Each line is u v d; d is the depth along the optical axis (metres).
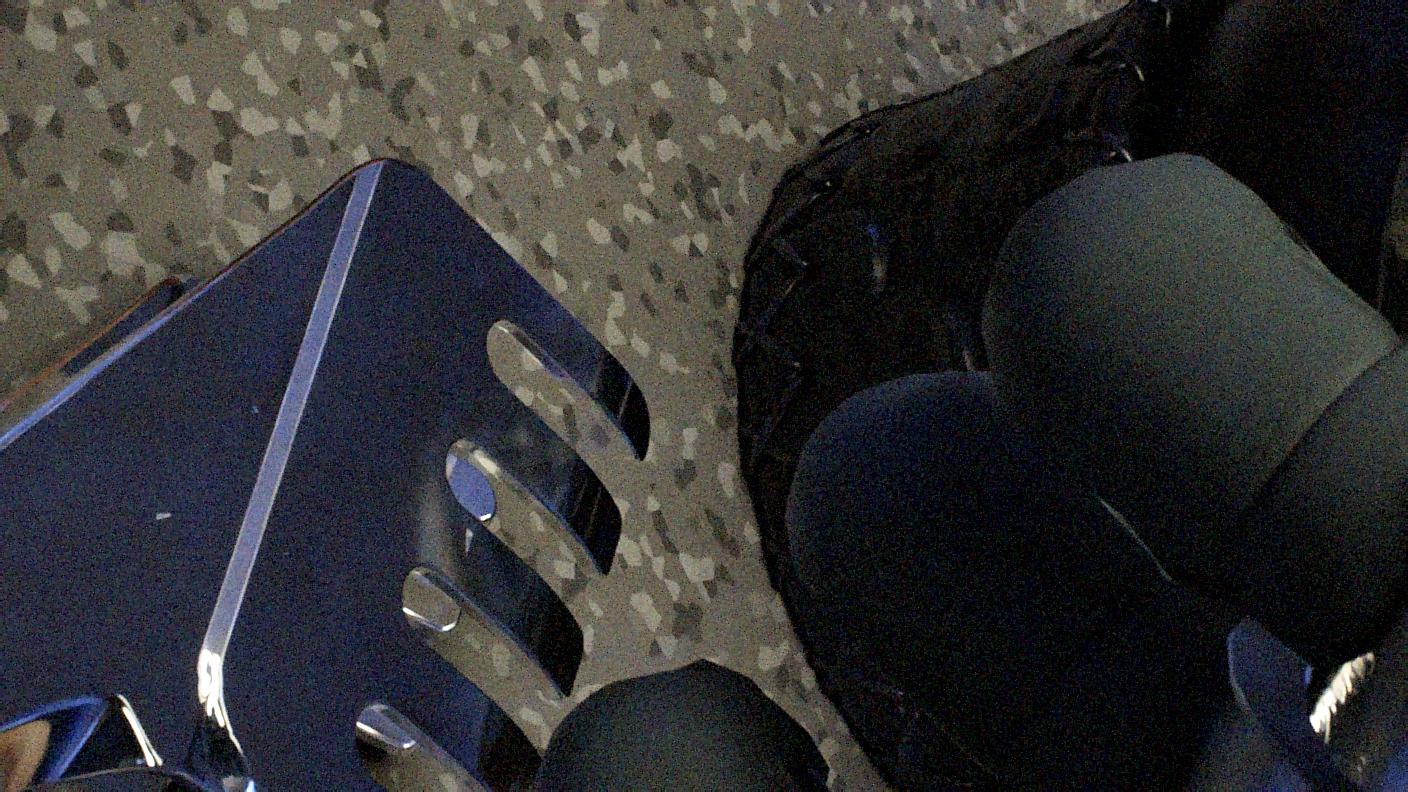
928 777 0.270
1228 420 0.114
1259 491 0.113
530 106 0.268
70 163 0.224
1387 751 0.111
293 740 0.187
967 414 0.136
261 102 0.242
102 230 0.224
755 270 0.283
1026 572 0.131
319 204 0.204
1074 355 0.118
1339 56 0.239
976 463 0.134
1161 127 0.256
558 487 0.214
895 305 0.264
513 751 0.203
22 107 0.222
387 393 0.203
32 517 0.178
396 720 0.196
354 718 0.192
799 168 0.291
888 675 0.138
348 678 0.192
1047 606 0.130
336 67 0.250
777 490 0.270
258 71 0.243
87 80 0.228
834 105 0.306
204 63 0.239
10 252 0.217
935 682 0.134
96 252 0.223
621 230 0.272
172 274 0.228
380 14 0.257
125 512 0.183
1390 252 0.229
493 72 0.266
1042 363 0.119
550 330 0.218
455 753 0.198
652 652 0.255
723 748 0.137
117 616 0.180
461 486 0.238
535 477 0.212
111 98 0.230
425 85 0.258
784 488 0.269
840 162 0.287
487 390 0.211
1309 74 0.240
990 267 0.258
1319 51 0.241
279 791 0.185
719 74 0.292
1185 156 0.123
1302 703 0.127
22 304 0.216
